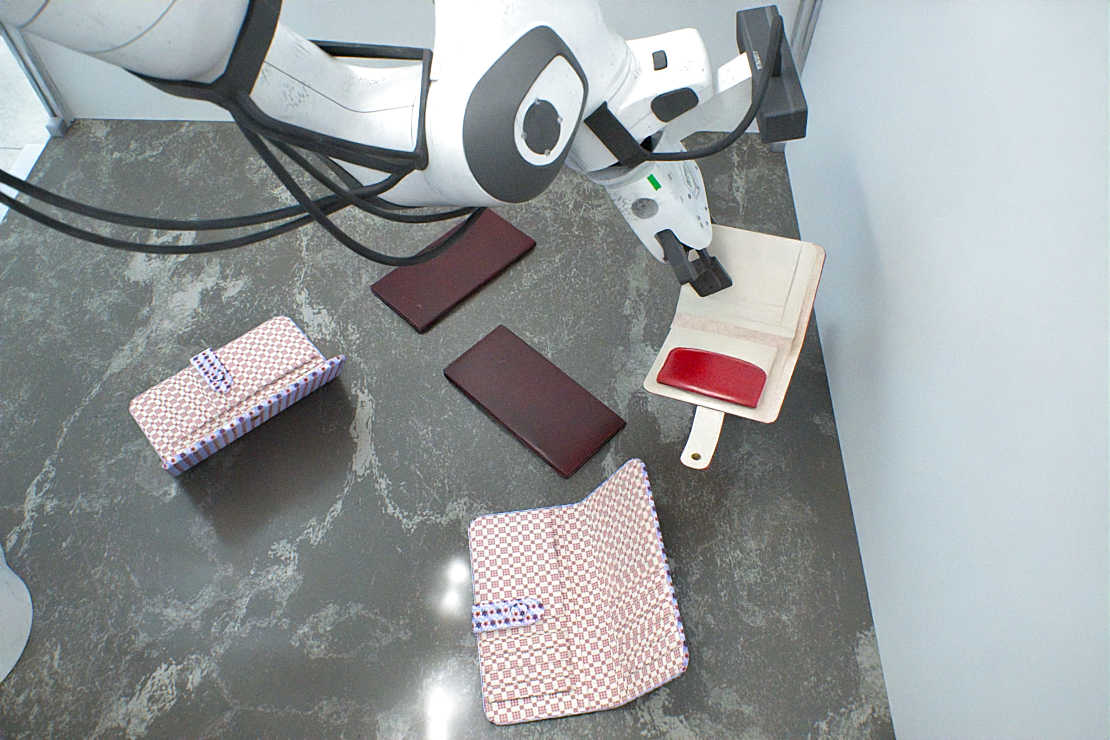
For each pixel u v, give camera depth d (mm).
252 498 815
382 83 559
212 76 447
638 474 729
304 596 758
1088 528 443
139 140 1120
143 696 708
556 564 765
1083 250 453
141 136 1125
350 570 772
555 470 829
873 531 751
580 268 987
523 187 525
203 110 1129
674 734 690
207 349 902
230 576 769
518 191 526
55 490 820
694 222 663
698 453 702
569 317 945
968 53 593
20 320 943
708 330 762
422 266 976
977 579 560
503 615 734
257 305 955
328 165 586
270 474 830
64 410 873
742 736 690
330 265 990
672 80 580
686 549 784
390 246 1008
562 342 924
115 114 1140
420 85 527
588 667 716
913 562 663
